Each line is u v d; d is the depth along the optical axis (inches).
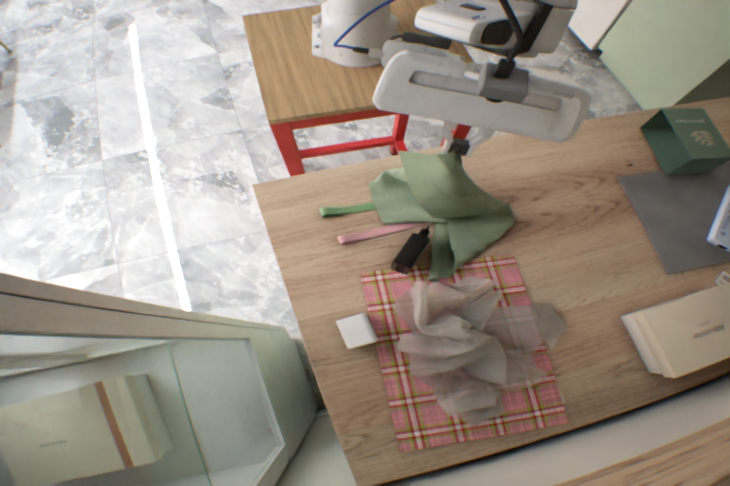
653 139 28.75
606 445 19.13
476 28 11.18
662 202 26.77
